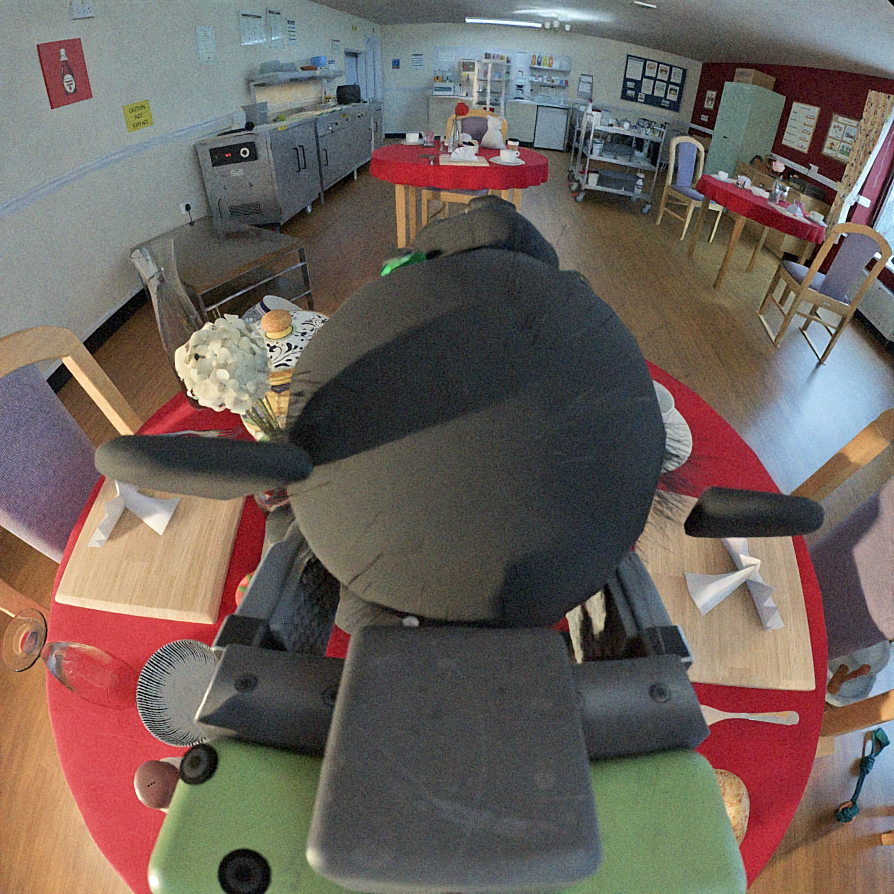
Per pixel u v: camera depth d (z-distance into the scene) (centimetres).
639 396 6.9
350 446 6.4
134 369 195.2
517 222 8.4
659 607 9.4
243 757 5.6
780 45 239.4
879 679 90.2
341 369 6.8
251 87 285.6
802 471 154.6
